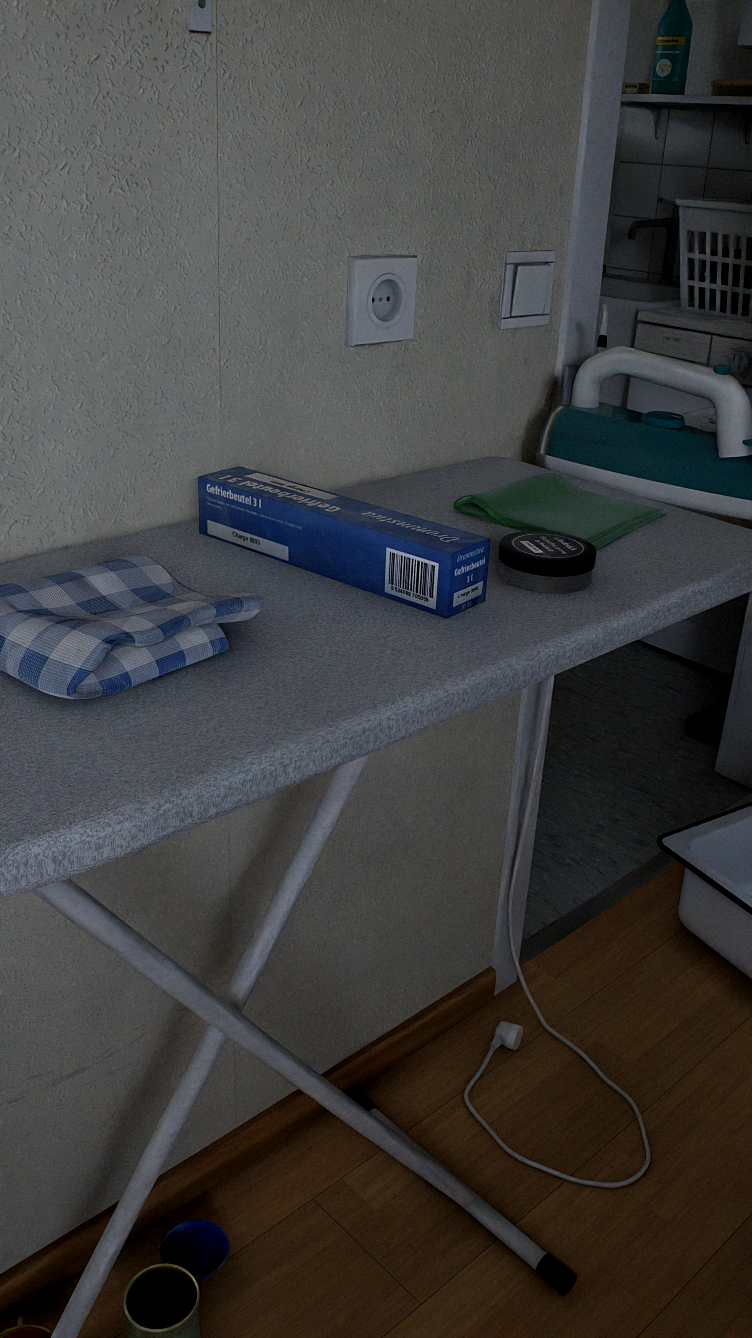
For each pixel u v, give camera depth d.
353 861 1.374
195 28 0.854
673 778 2.349
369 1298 1.253
